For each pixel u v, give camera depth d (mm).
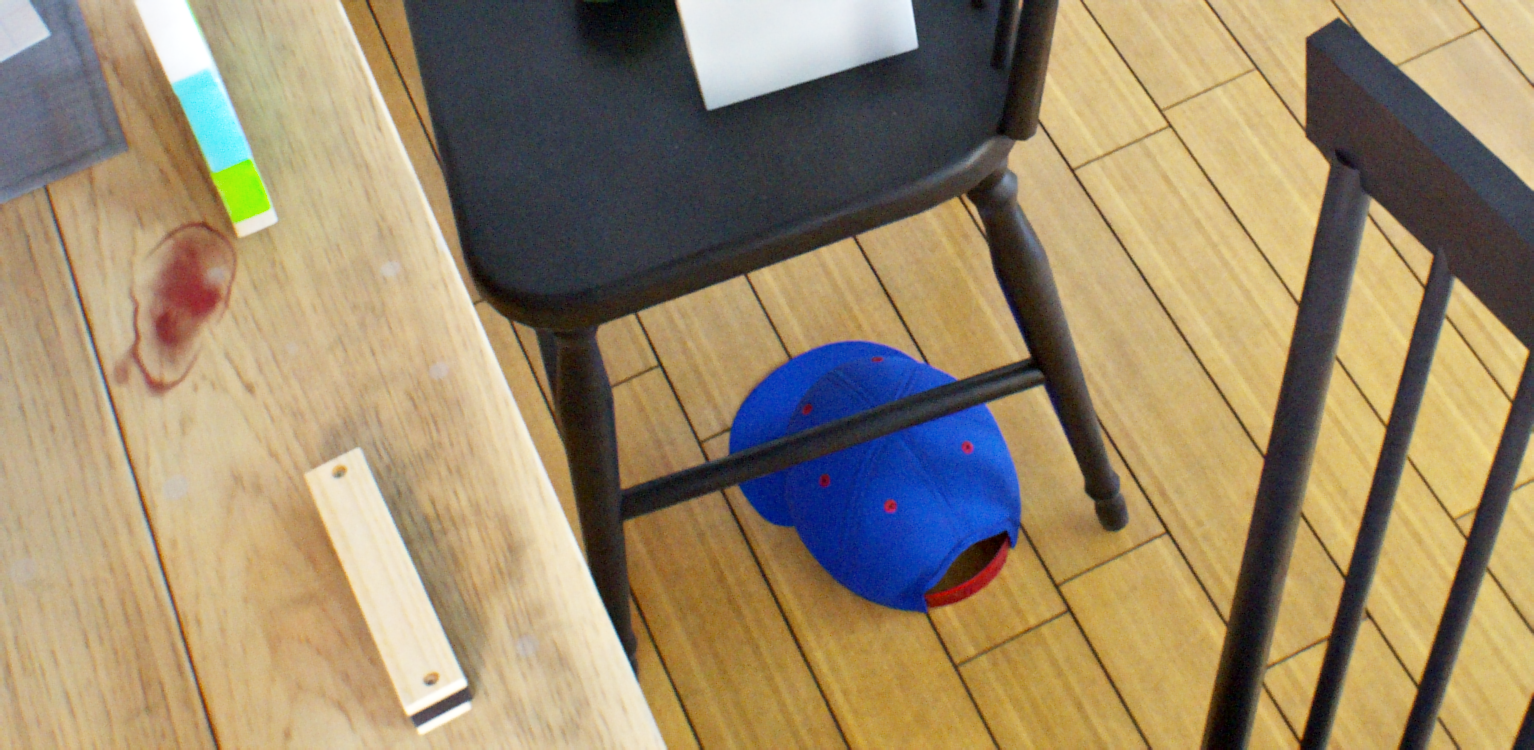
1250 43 2330
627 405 2144
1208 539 2007
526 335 2201
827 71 1754
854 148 1714
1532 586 1953
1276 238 2187
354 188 1328
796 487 1987
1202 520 2018
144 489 1221
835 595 2008
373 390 1244
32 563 1200
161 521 1208
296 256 1303
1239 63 2316
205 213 1327
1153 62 2327
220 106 1250
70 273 1313
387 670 1145
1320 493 2023
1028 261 1803
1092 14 2373
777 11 1700
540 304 1660
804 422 2000
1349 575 1233
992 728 1923
